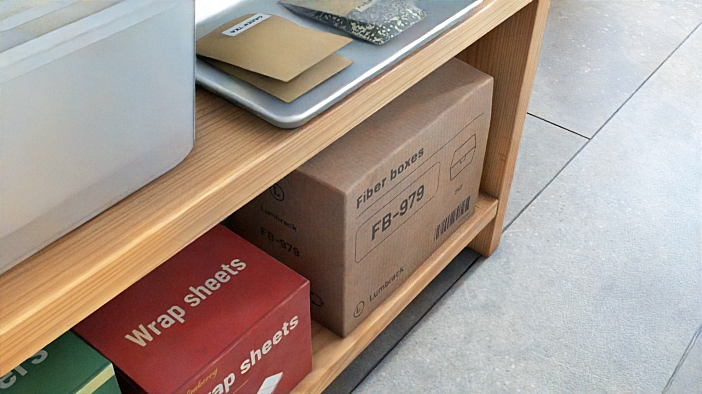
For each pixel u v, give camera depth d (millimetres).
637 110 1631
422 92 944
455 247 1111
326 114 667
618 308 1190
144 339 746
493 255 1278
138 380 709
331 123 677
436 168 954
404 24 786
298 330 843
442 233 1079
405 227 956
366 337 981
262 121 655
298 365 884
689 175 1457
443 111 912
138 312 773
